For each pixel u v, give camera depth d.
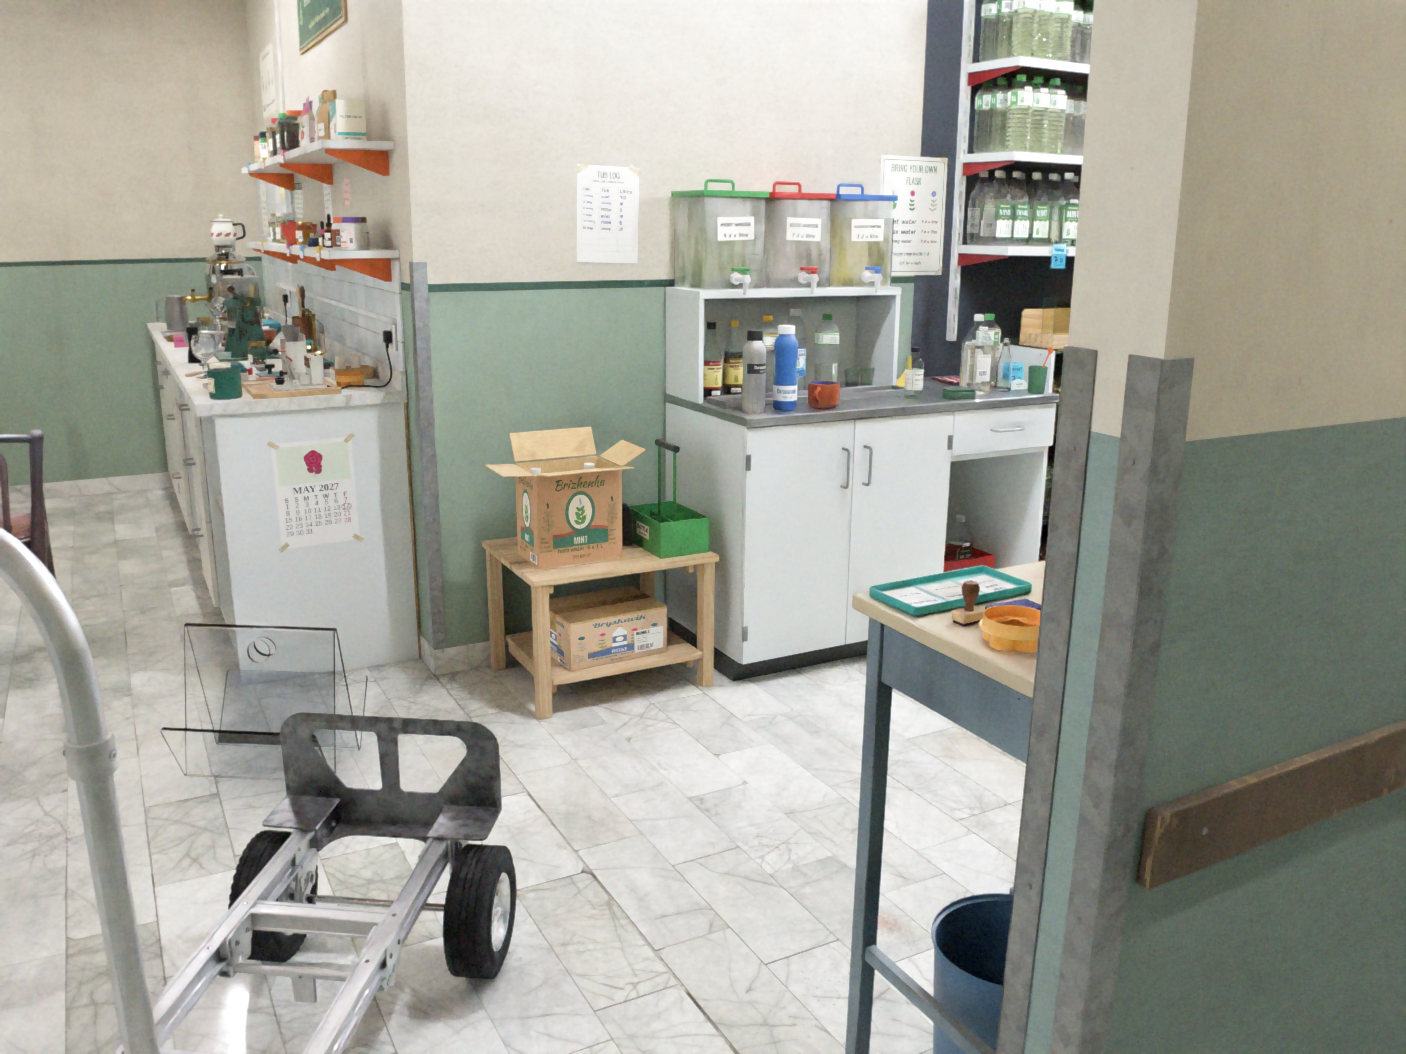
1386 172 1.127
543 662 3.306
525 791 2.931
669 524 3.438
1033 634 1.521
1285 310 1.098
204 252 6.009
